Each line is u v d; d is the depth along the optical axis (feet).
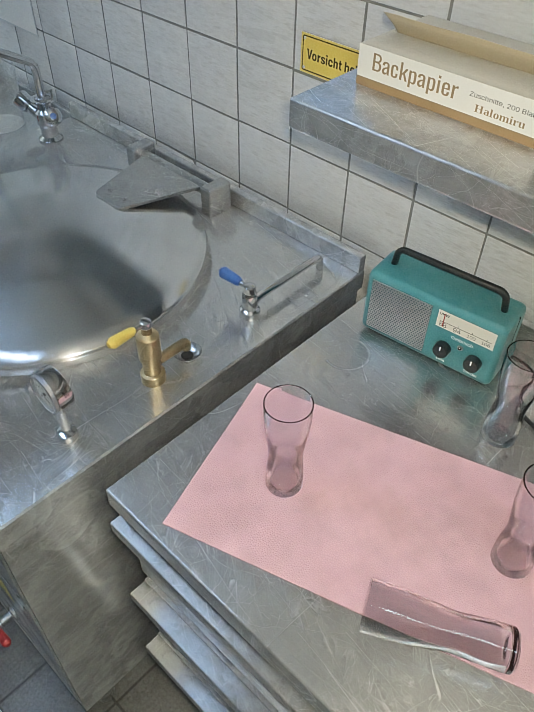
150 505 3.060
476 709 2.455
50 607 3.632
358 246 4.489
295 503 3.070
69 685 4.377
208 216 4.769
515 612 2.714
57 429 3.322
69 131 5.718
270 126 4.491
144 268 4.118
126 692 5.230
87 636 4.115
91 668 4.379
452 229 3.868
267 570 2.830
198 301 4.113
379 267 3.660
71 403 3.066
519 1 2.975
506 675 2.536
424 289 3.527
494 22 3.099
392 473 3.199
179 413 3.576
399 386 3.621
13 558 3.172
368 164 4.061
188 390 3.577
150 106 5.339
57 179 4.854
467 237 3.823
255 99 4.462
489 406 3.527
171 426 3.619
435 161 2.353
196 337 3.878
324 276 4.312
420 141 2.426
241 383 3.952
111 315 3.831
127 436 3.347
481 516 3.035
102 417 3.433
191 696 4.138
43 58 6.130
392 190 4.041
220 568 2.842
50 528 3.270
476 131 2.490
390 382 3.642
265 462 3.234
